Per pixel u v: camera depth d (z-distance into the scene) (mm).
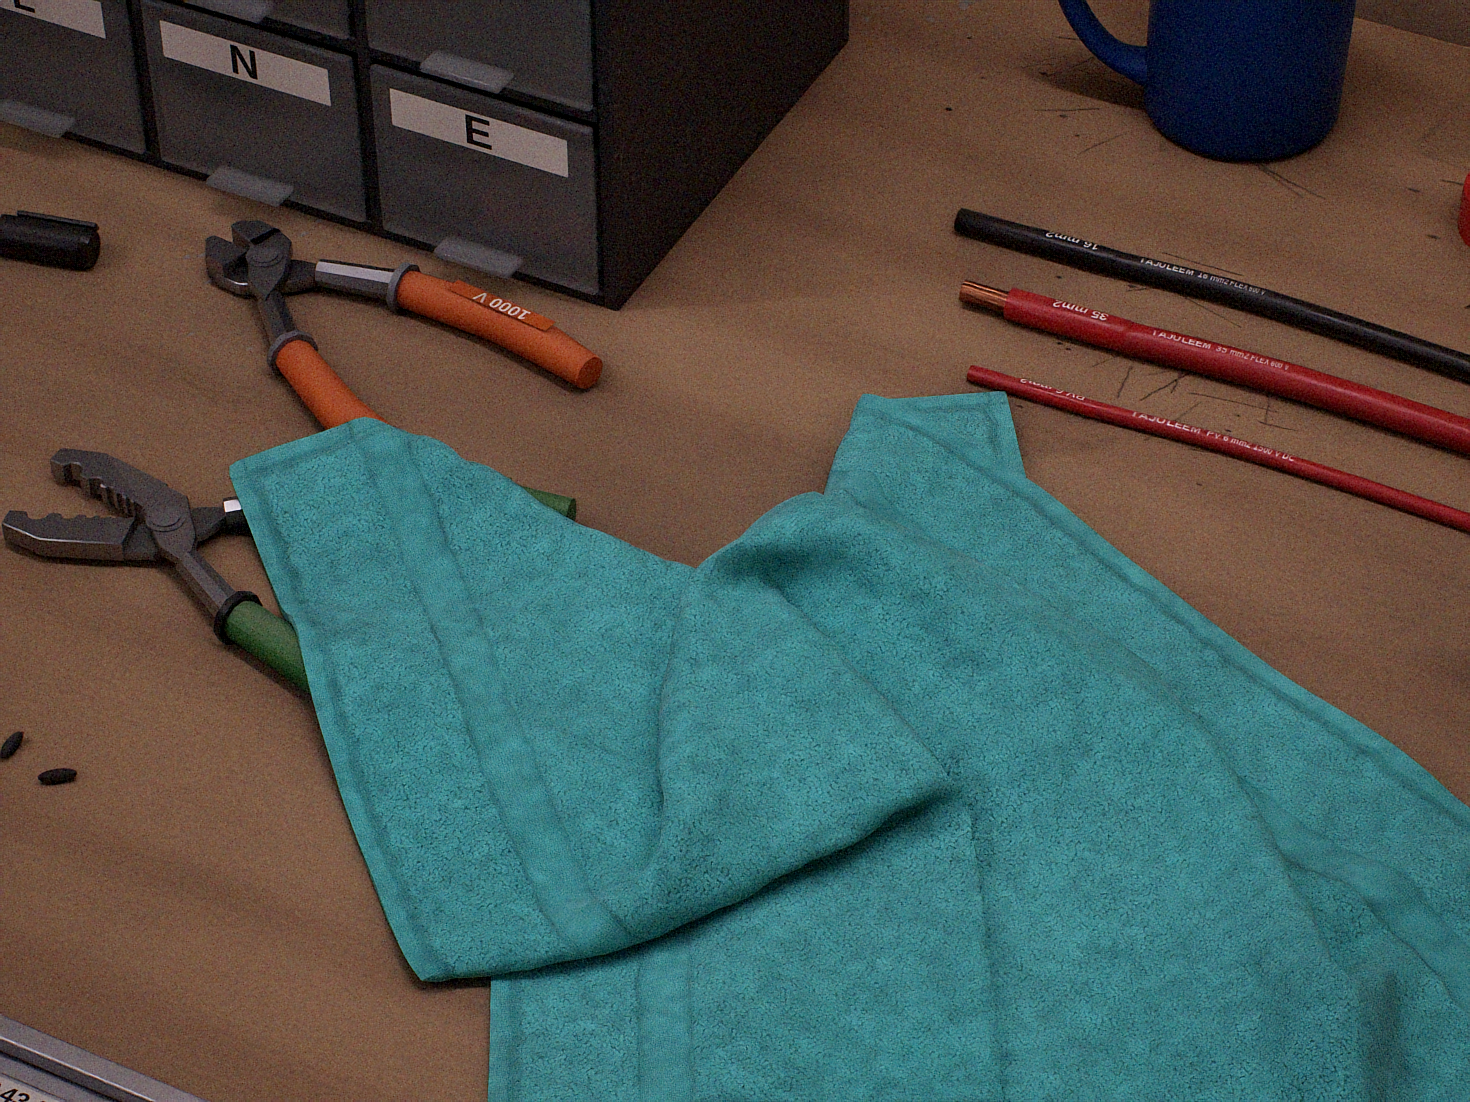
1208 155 1383
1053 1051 1046
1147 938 1077
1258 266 1331
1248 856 1085
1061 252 1327
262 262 1310
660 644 1160
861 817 1085
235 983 1070
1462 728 1150
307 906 1093
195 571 1189
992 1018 1050
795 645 1119
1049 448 1253
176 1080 1043
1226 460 1248
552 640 1159
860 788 1087
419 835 1109
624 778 1111
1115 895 1087
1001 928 1081
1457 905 1085
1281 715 1149
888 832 1100
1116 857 1095
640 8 1246
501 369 1286
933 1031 1045
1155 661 1169
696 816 1072
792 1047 1039
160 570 1207
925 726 1119
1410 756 1141
